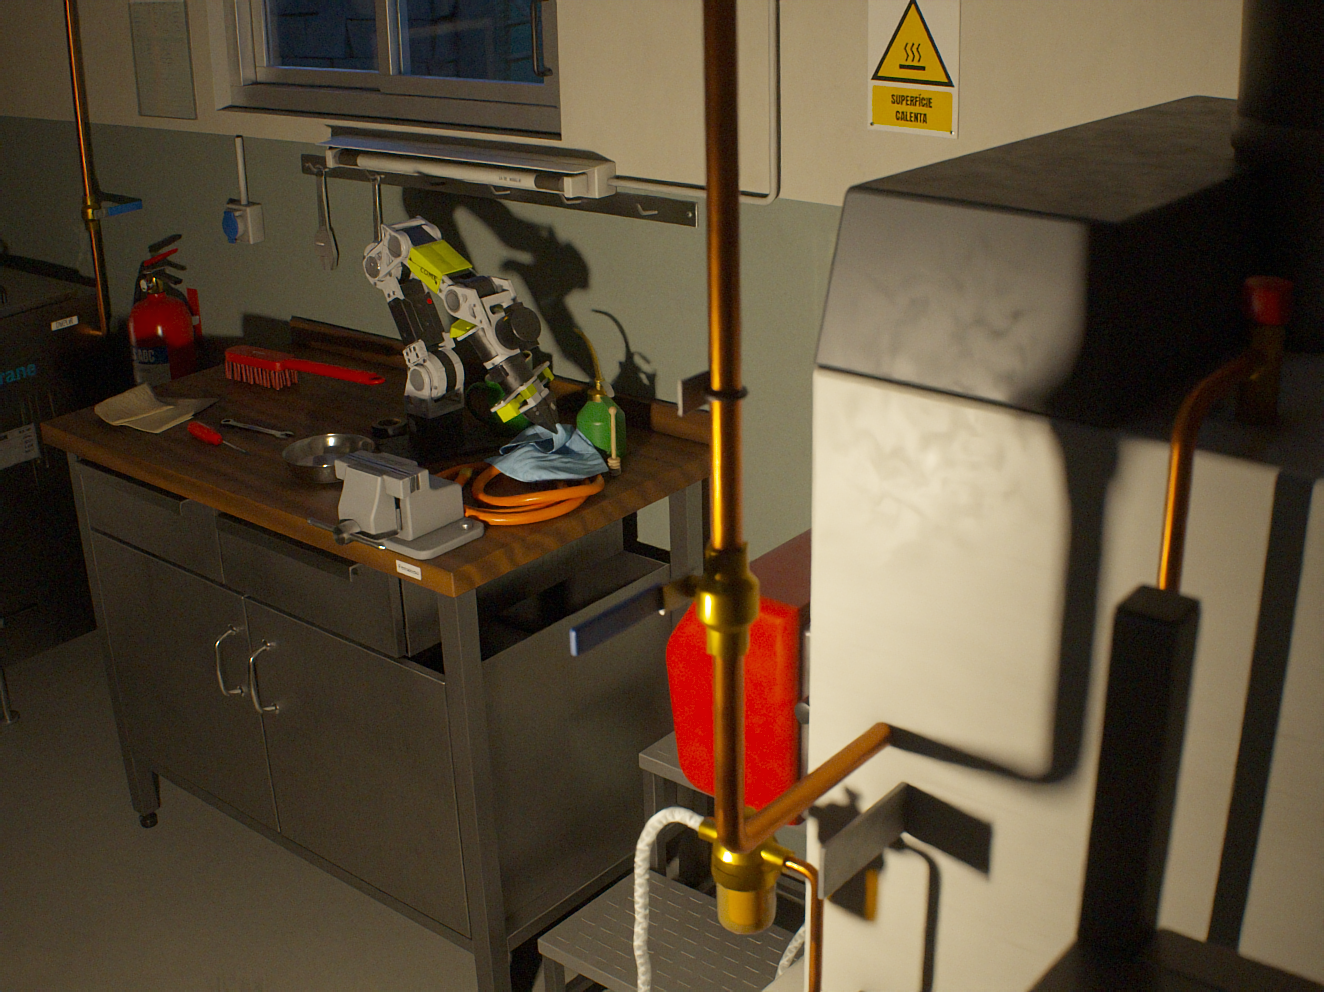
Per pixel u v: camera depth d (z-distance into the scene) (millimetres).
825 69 2293
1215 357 1280
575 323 2776
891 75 2224
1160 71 1974
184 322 3417
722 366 1041
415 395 2582
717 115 978
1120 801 655
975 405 1194
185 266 3486
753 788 1754
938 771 1326
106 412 2799
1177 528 1043
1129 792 651
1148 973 663
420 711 2390
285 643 2573
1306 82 1223
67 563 3685
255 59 3235
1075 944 685
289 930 2853
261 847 3105
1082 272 1101
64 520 3652
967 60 2145
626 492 2449
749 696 1713
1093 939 686
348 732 2537
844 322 1244
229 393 2959
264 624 2596
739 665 1128
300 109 3128
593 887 2670
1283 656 1092
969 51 2138
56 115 3656
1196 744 1160
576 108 2618
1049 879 1287
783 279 2465
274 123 3131
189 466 2598
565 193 2568
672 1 2425
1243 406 1134
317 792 2661
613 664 2638
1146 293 1130
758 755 1733
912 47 2188
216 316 3466
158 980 2709
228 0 3170
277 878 3007
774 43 2308
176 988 2689
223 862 3055
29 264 3951
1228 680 1127
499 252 2839
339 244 3116
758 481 2627
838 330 1250
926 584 1274
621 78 2538
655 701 2757
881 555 1293
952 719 1300
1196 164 1293
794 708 1695
